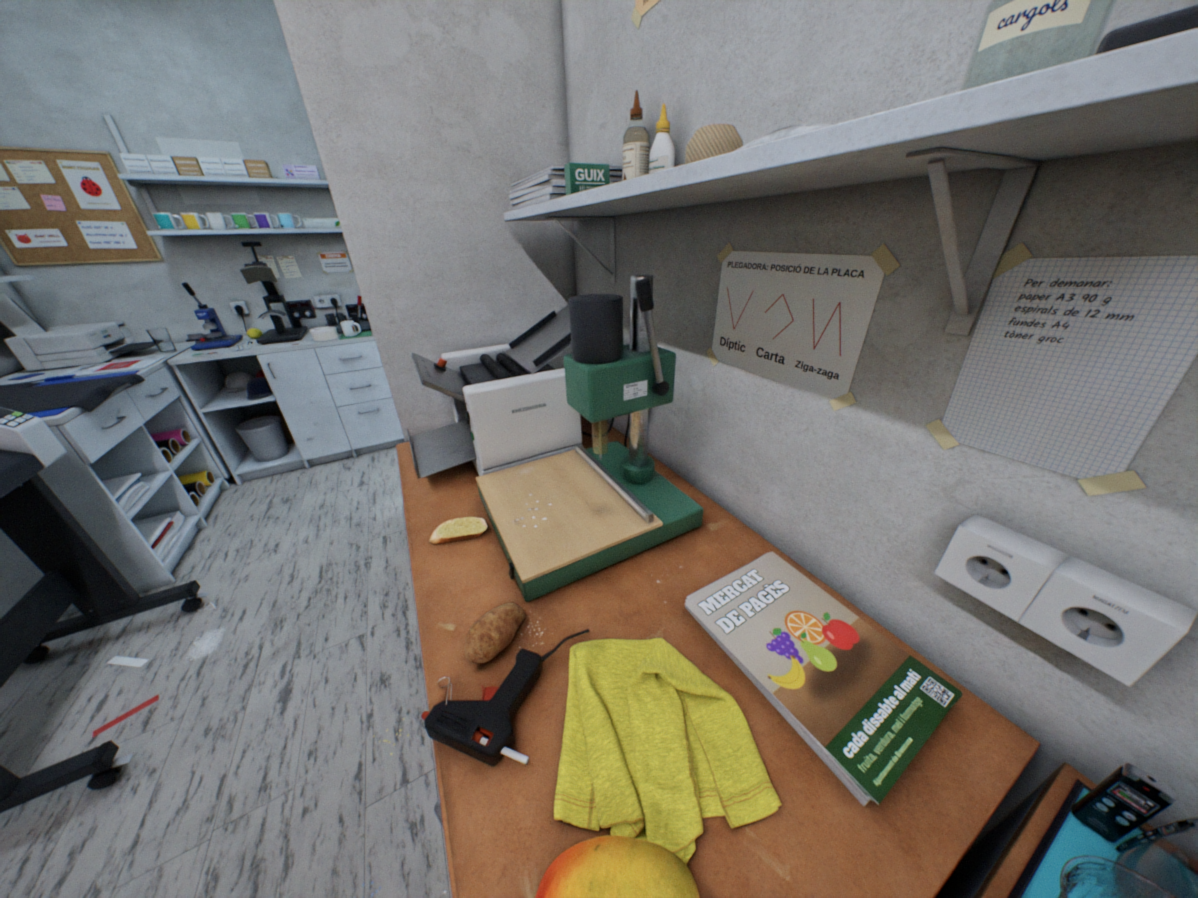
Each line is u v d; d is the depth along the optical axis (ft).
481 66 3.197
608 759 1.465
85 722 4.412
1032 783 1.629
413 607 5.686
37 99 6.838
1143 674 1.188
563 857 1.090
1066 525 1.355
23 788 3.529
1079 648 1.298
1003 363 1.396
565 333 3.493
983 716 1.615
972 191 1.363
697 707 1.659
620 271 3.464
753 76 1.960
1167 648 1.132
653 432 3.624
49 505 4.547
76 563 4.870
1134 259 1.103
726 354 2.572
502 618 1.914
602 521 2.492
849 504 2.057
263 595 5.965
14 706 4.593
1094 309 1.187
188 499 7.176
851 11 1.543
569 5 3.185
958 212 1.408
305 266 9.443
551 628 2.042
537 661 1.788
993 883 1.203
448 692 1.765
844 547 2.145
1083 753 1.461
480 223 3.639
